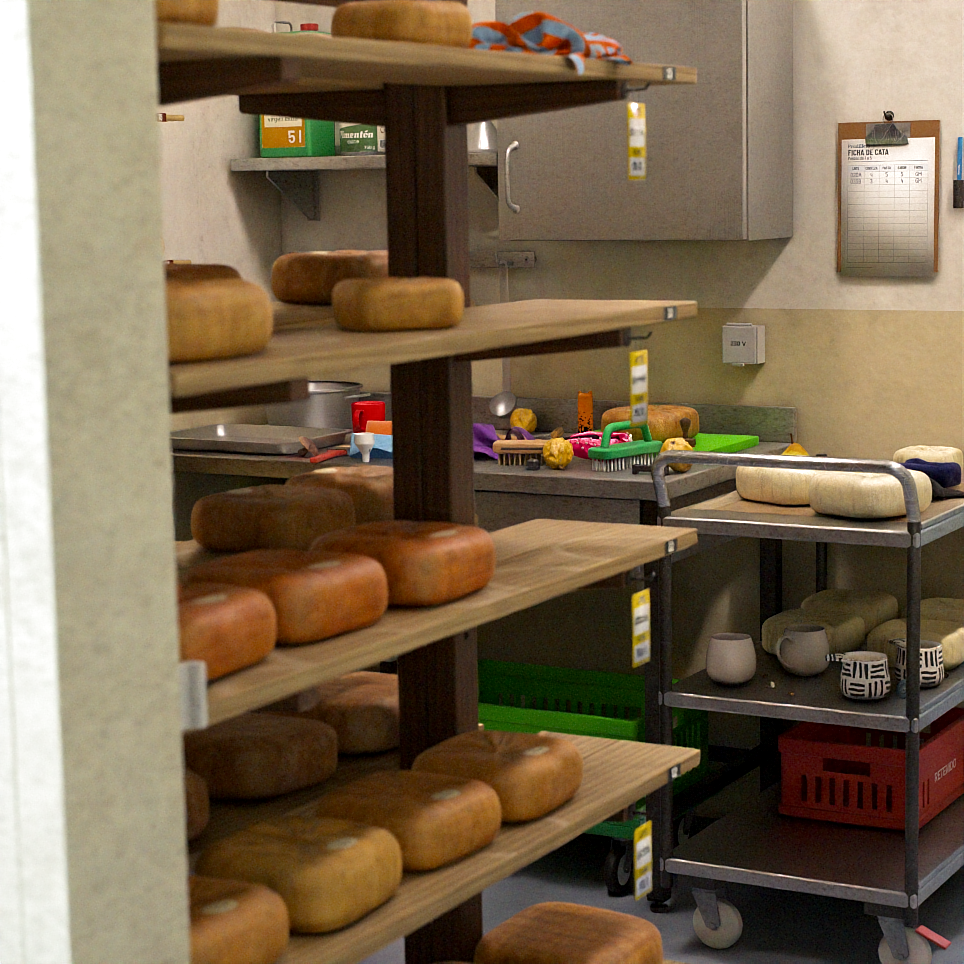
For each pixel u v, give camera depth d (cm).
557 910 307.9
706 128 469.9
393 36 241.8
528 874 481.1
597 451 453.2
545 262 524.3
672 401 512.6
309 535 285.6
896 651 437.8
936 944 409.0
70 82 176.3
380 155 515.2
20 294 175.3
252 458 487.1
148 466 187.4
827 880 413.3
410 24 241.4
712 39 466.7
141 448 186.5
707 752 494.2
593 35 284.4
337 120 296.1
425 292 247.8
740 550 508.8
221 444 497.9
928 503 414.2
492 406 526.9
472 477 297.6
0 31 173.0
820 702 413.2
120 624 185.2
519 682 517.2
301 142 533.7
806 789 466.6
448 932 301.9
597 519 449.5
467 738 285.0
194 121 526.3
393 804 255.4
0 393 177.6
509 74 257.6
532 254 522.2
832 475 414.2
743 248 499.2
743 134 466.2
